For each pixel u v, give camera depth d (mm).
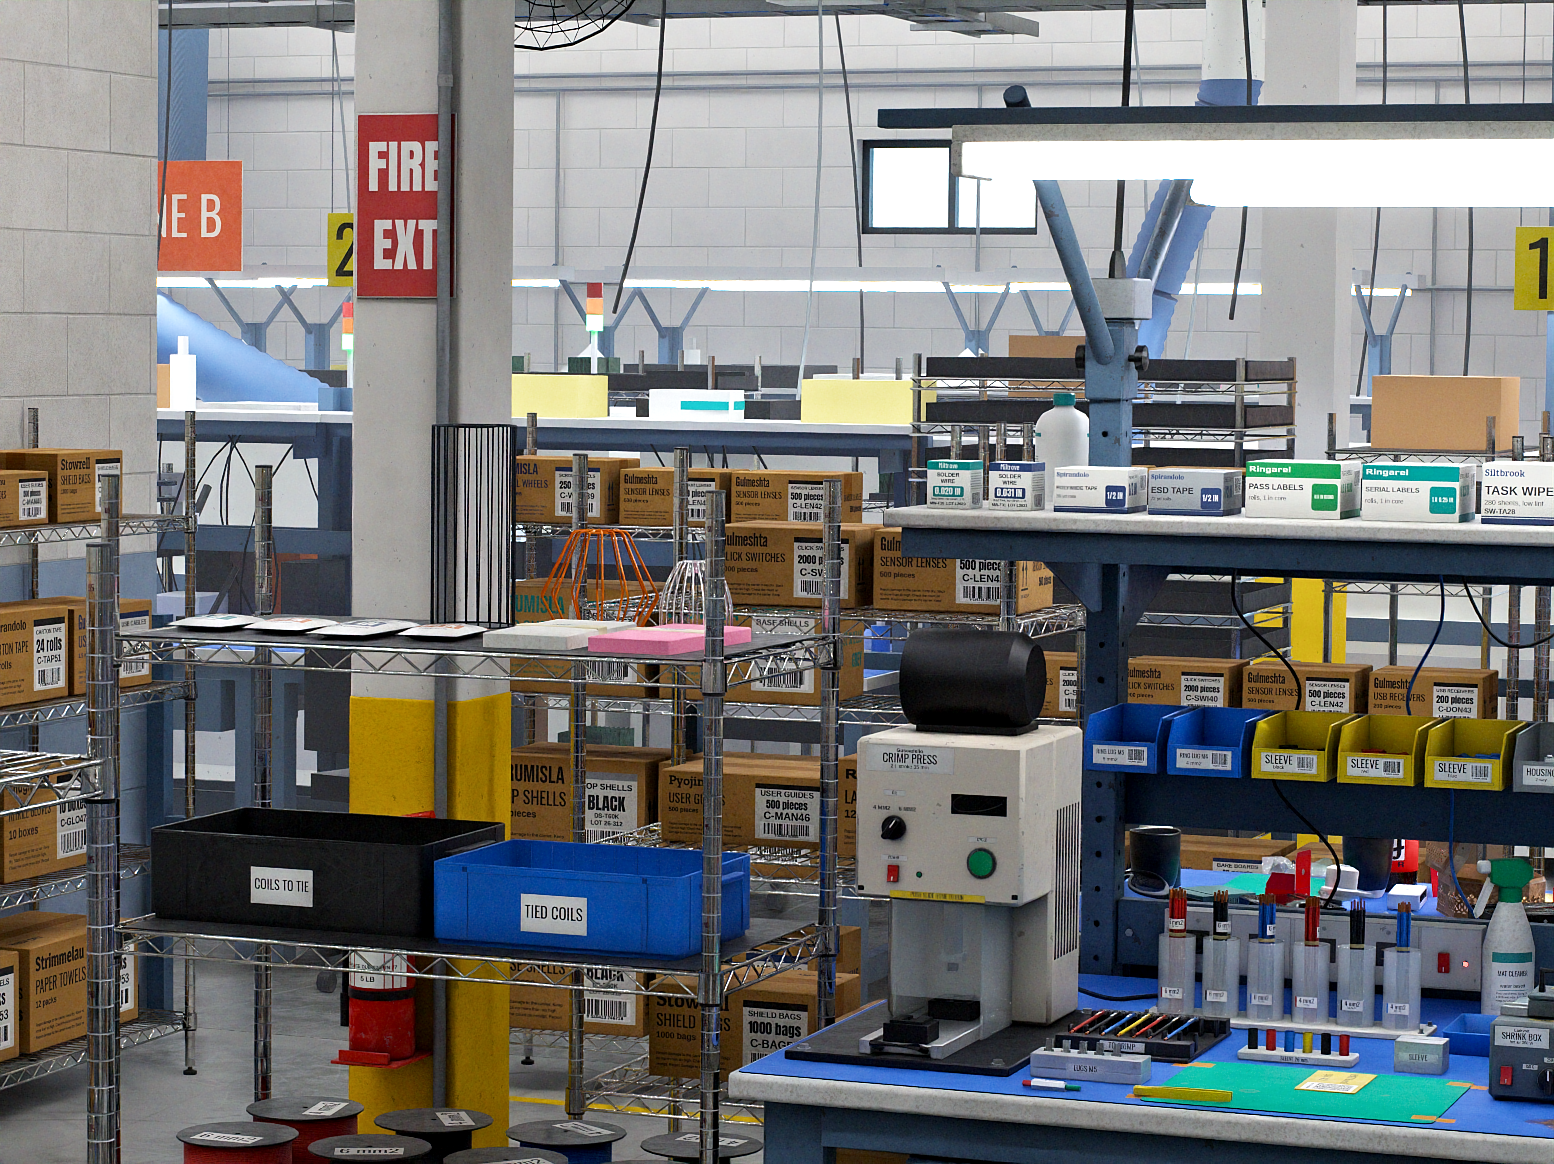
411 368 6265
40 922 9100
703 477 8887
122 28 9738
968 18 17450
